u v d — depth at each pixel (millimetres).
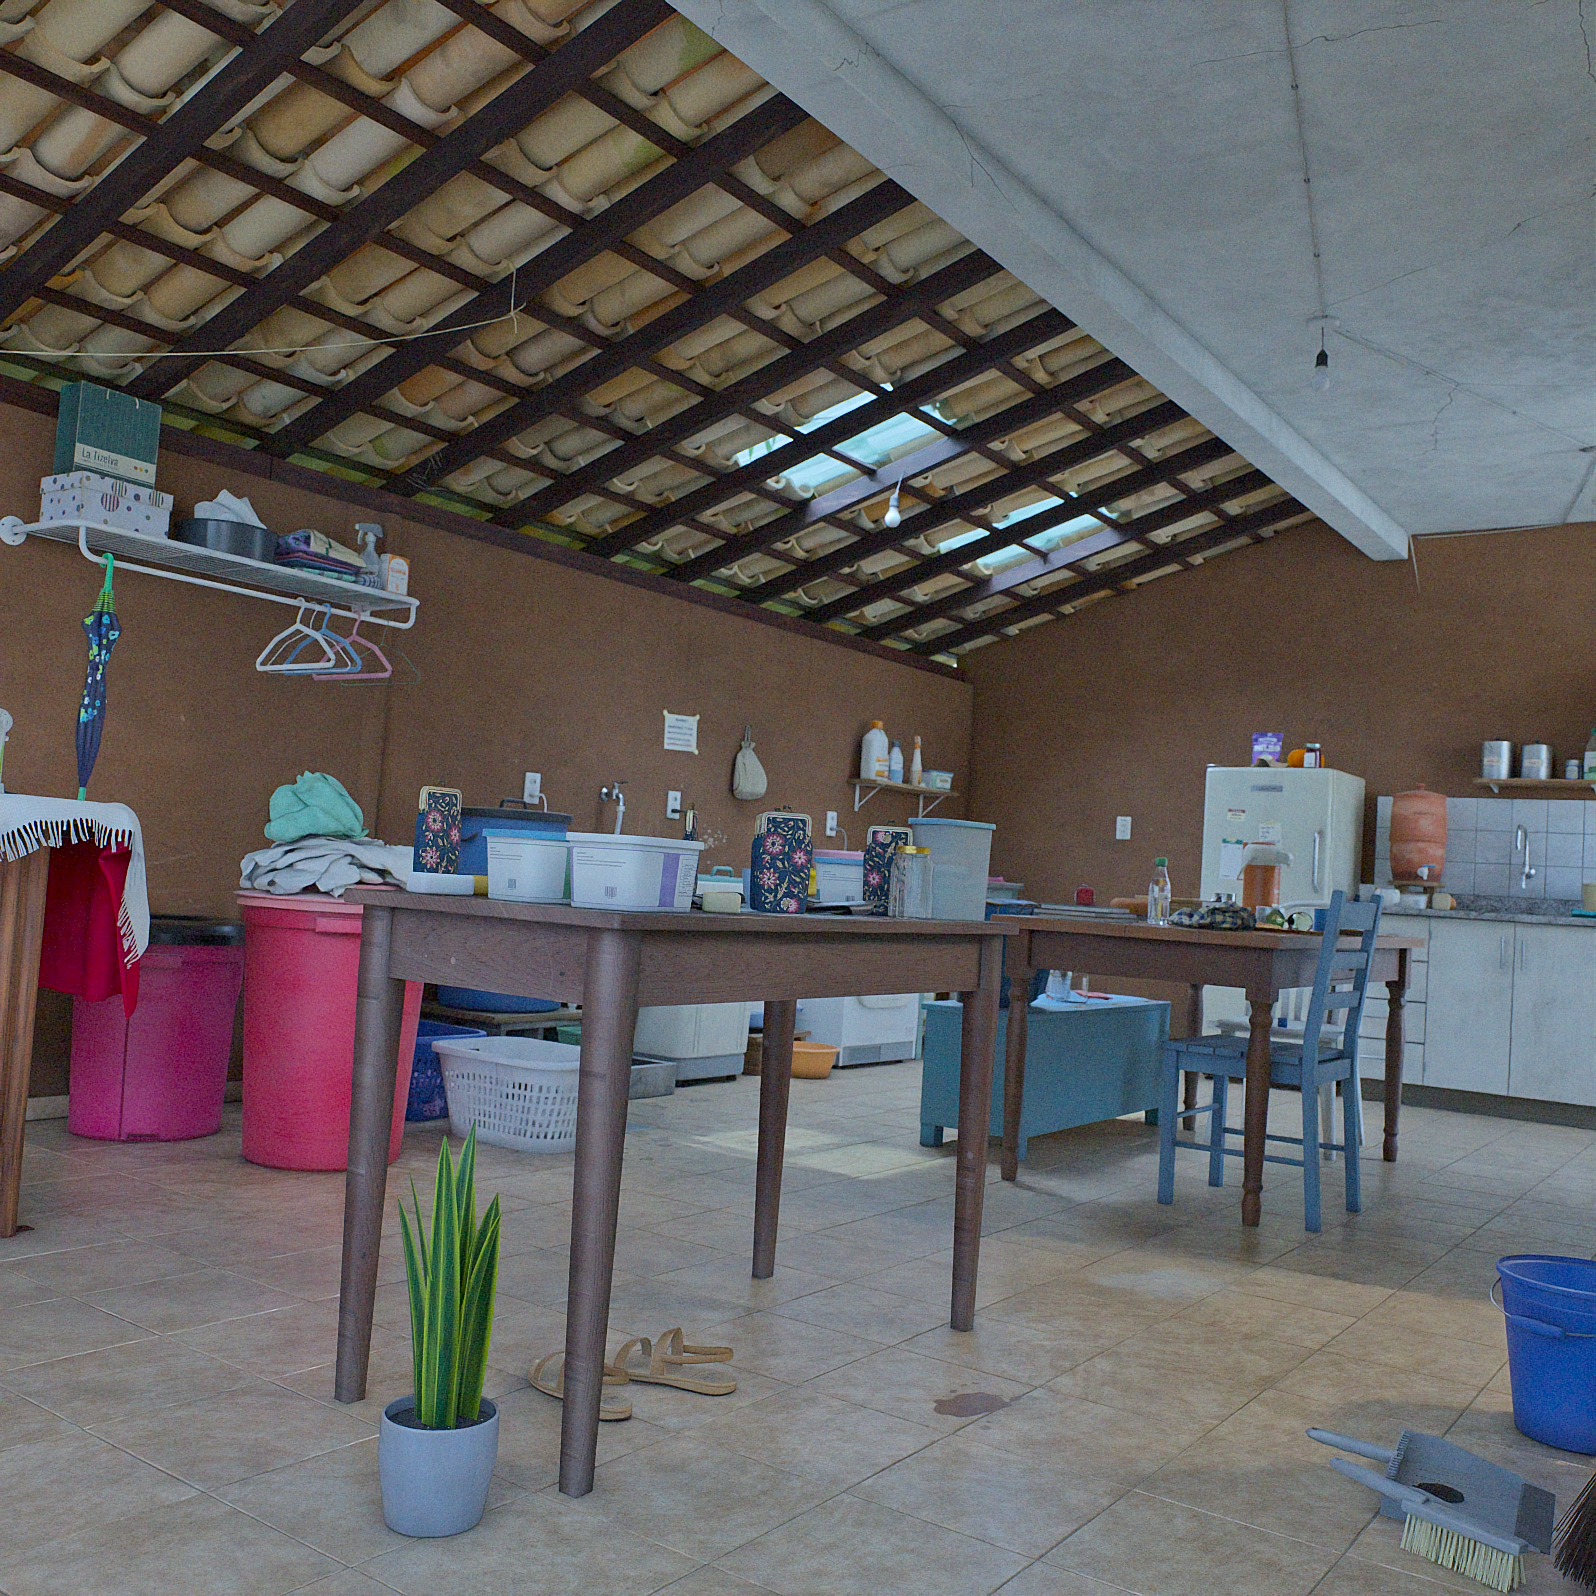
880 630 7885
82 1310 2593
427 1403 1863
